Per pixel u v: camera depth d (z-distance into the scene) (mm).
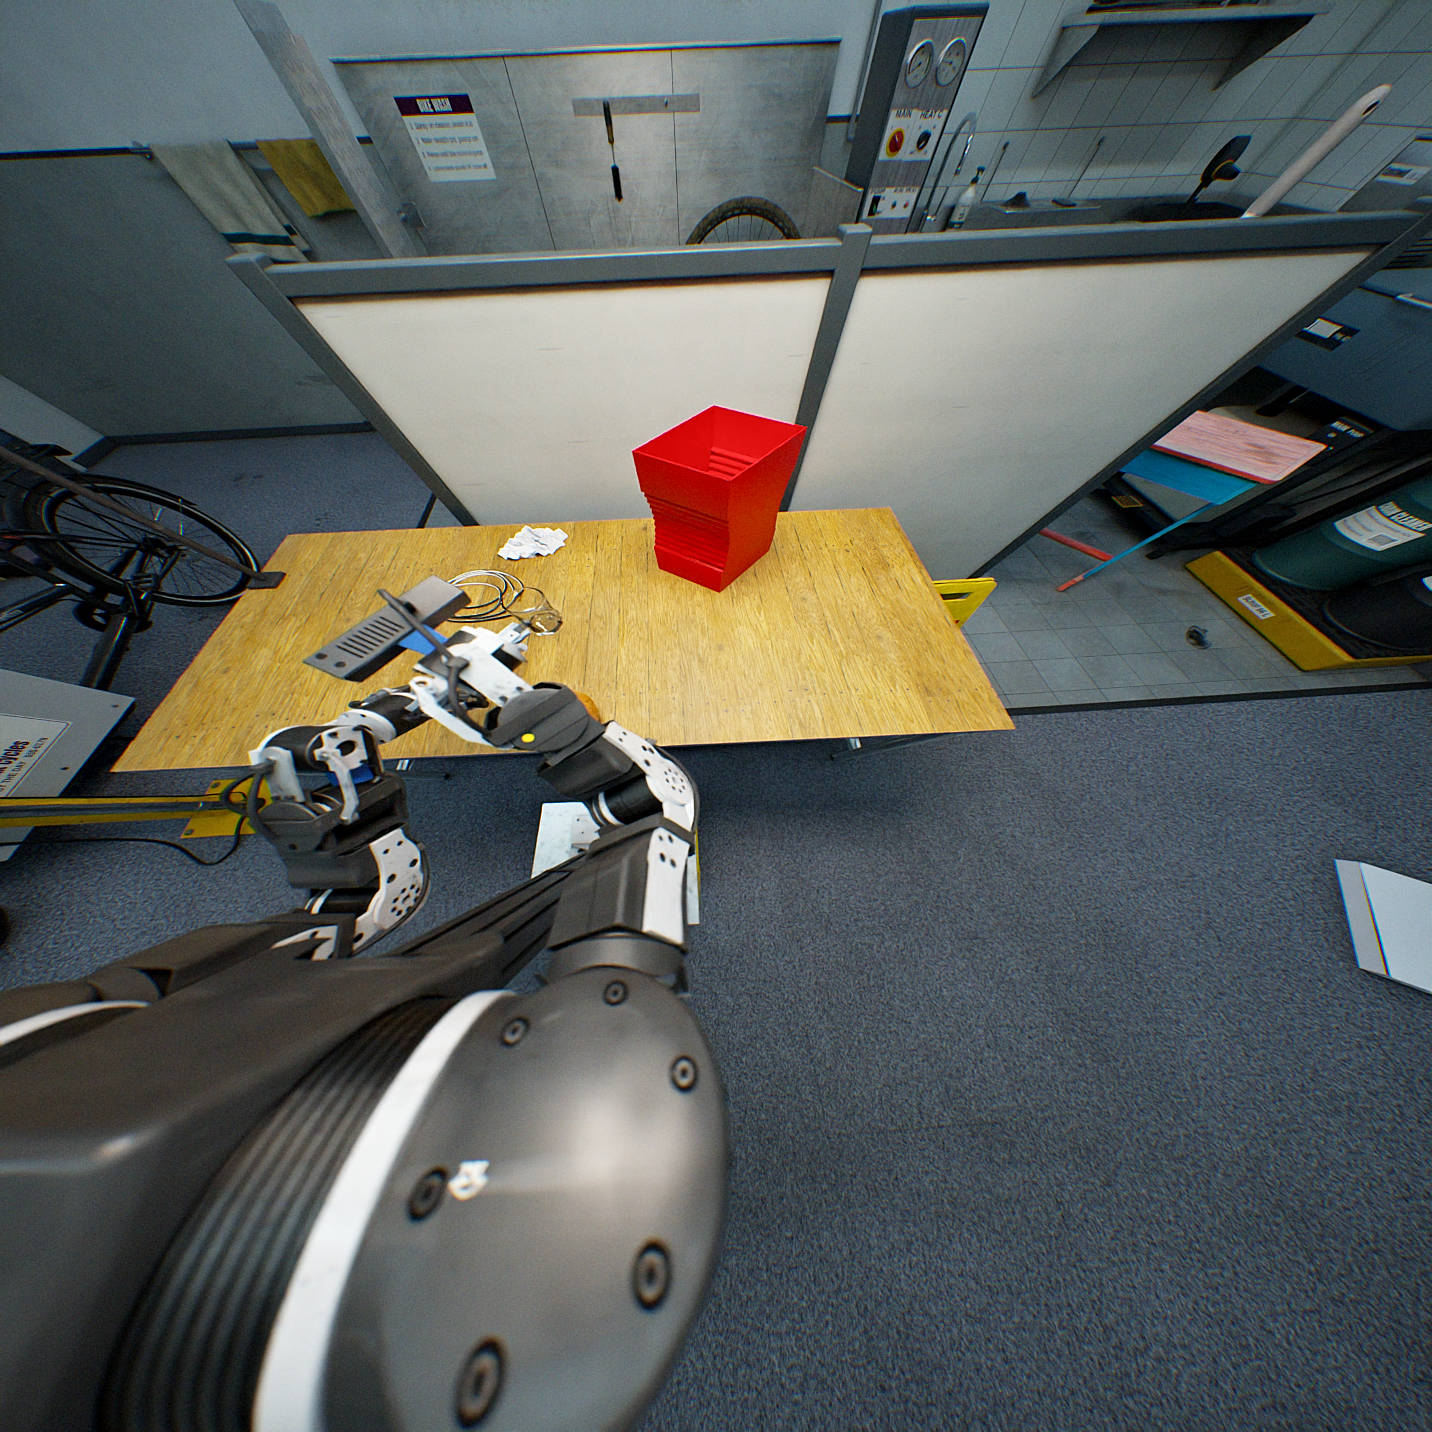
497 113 1440
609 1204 99
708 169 1602
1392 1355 702
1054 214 1807
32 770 1030
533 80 1379
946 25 1036
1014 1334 722
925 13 1019
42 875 1184
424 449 739
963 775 1284
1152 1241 774
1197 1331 719
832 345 601
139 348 2093
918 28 1038
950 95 1143
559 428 715
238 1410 84
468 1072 127
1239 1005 961
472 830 1226
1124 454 854
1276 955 1012
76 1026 151
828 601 739
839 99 1471
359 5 1242
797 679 648
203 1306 90
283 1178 105
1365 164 1439
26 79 1328
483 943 211
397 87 1375
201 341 2080
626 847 237
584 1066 127
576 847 770
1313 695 1410
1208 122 1578
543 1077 124
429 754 591
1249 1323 722
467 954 197
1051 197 1757
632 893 200
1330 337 1250
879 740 1357
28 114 1392
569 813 821
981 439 798
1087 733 1353
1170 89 1495
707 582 745
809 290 539
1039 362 654
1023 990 986
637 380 641
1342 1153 830
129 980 199
